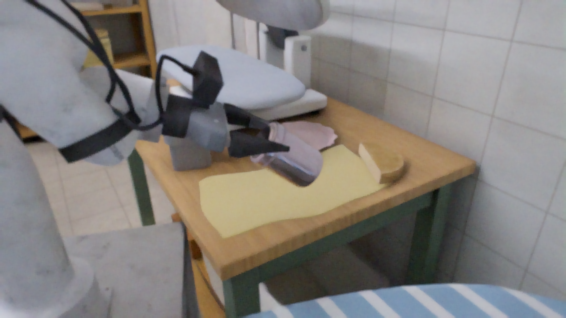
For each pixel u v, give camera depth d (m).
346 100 1.193
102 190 2.262
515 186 0.803
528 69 0.723
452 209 0.955
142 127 0.419
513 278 0.862
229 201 0.717
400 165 0.776
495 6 0.745
